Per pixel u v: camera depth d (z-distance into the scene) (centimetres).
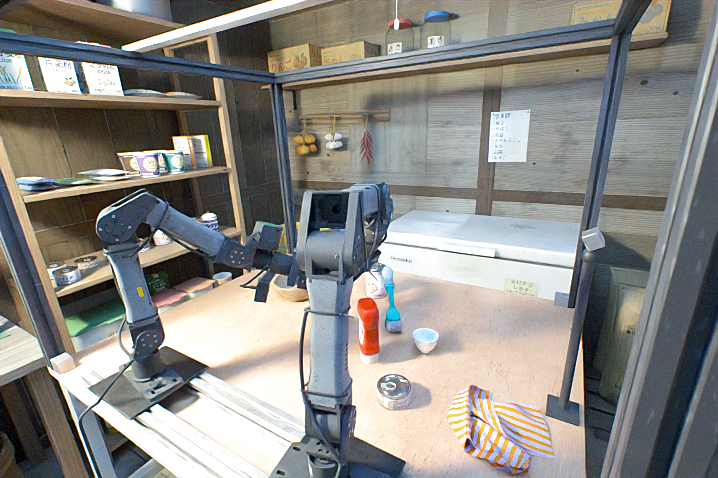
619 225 170.2
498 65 176.1
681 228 17.5
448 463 63.1
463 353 93.3
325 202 53.3
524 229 162.3
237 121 224.5
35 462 147.1
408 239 163.3
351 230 48.1
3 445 114.2
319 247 48.8
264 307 122.5
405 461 58.9
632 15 75.3
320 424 51.3
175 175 153.1
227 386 79.0
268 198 257.0
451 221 181.0
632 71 151.7
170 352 91.4
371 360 90.4
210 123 207.7
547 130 173.8
